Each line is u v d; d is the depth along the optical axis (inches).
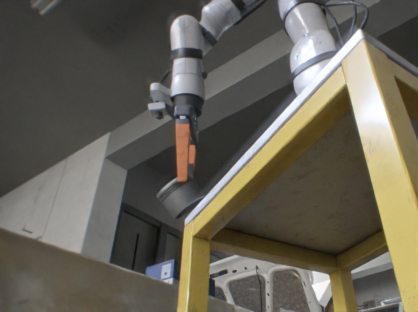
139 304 25.34
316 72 25.66
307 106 15.79
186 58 33.88
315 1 32.23
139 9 129.00
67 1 124.75
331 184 21.26
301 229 25.20
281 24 138.06
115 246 159.38
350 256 27.77
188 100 32.81
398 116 12.02
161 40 139.03
